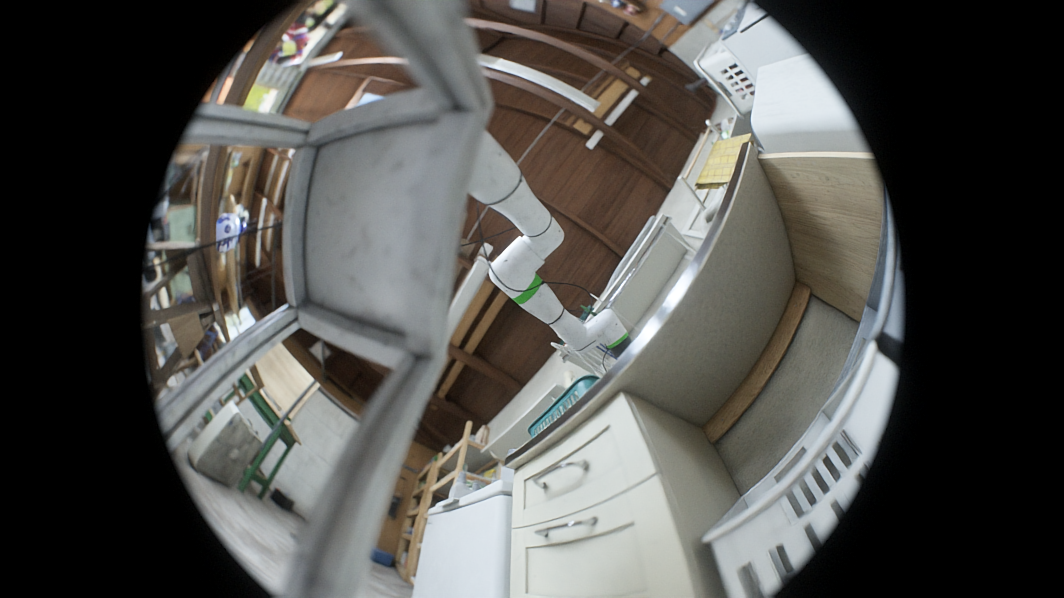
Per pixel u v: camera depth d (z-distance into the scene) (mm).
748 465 232
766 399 305
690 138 1259
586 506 248
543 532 223
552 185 1866
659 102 1108
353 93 1242
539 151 1815
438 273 211
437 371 267
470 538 372
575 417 412
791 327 272
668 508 136
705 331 339
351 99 1269
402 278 249
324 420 1883
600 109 1320
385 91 1503
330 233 219
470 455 1713
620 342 801
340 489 68
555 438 441
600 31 868
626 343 796
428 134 181
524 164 1886
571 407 438
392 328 276
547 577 147
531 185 1918
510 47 1419
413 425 184
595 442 357
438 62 62
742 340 353
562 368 1796
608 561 123
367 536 52
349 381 2896
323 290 253
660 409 411
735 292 305
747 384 392
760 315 326
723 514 115
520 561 213
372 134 169
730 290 304
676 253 1078
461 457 1397
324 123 116
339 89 1028
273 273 1558
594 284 1953
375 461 106
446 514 603
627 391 388
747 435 309
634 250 1162
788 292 295
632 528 154
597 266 1913
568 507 274
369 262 239
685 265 1040
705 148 1061
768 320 333
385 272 245
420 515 1237
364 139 170
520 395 2222
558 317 803
